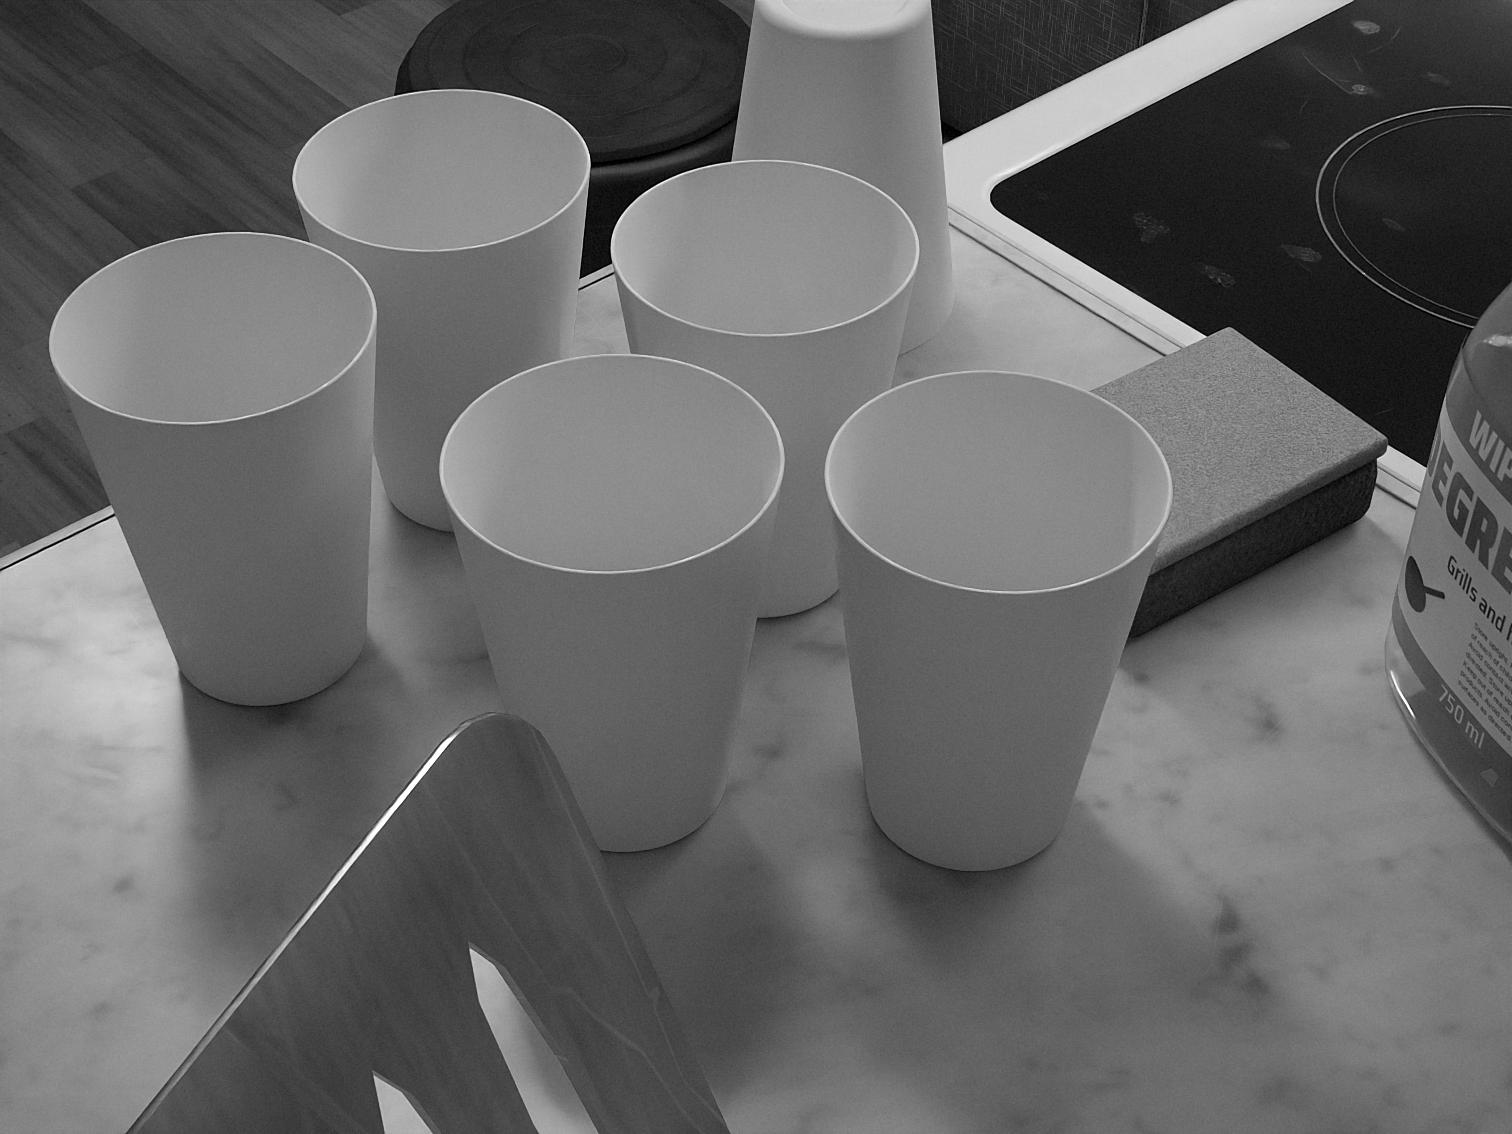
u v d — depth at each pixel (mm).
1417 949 561
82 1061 535
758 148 696
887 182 693
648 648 520
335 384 548
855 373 580
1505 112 876
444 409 627
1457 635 576
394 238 659
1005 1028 543
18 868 576
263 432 542
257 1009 180
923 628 511
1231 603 648
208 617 588
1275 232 818
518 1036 540
